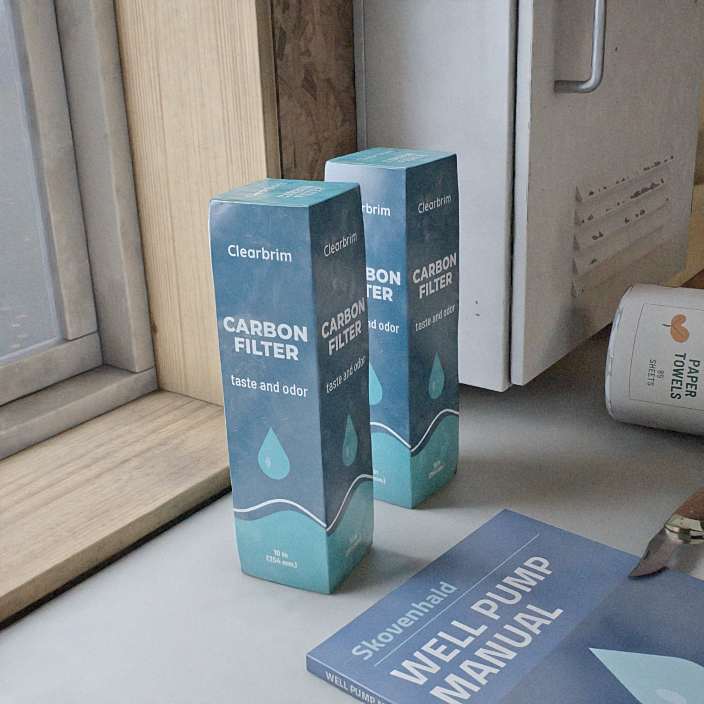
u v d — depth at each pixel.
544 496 0.754
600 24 0.746
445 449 0.765
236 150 0.782
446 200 0.697
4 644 0.605
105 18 0.812
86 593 0.654
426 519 0.728
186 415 0.874
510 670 0.547
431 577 0.636
